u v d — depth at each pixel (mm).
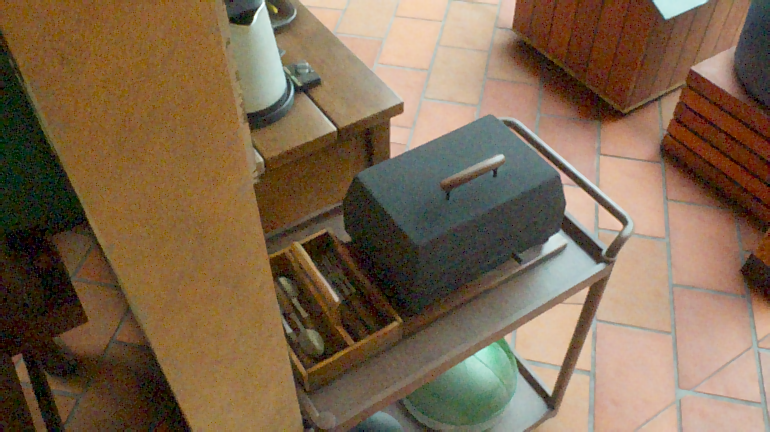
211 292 781
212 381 894
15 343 1237
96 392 1952
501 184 1201
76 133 562
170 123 606
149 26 538
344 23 3143
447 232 1134
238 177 691
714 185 2445
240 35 1192
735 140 2302
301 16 1567
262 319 867
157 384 1967
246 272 792
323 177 1432
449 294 1274
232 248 753
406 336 1228
